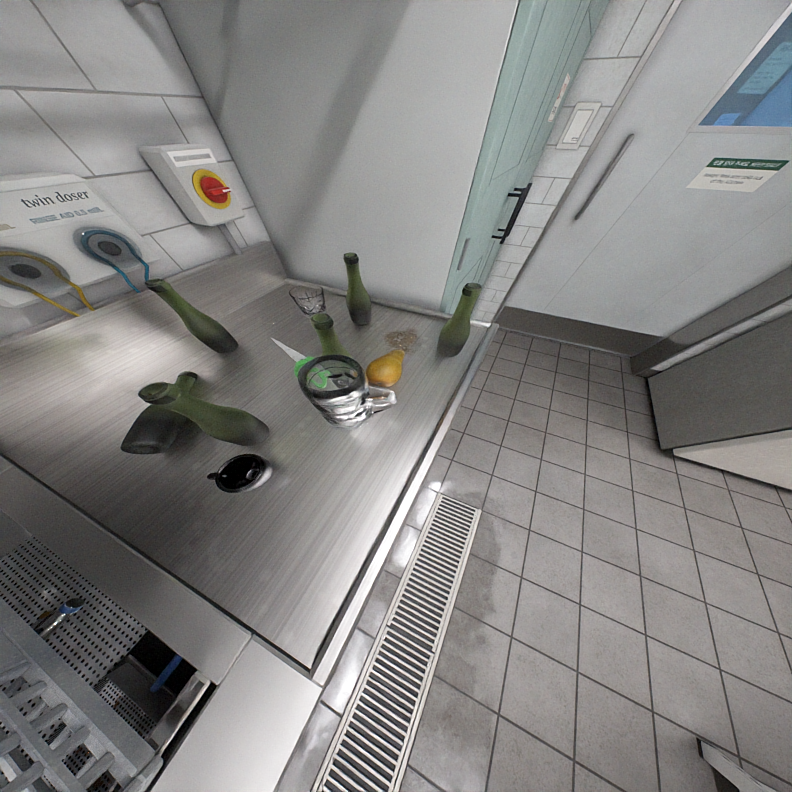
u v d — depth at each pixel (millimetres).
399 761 624
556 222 1175
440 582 867
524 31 266
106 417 433
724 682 715
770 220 920
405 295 672
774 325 996
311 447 396
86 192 332
